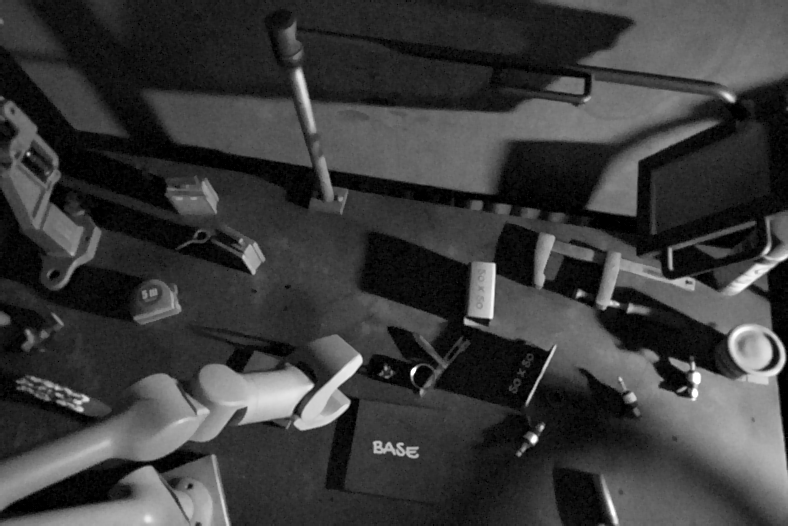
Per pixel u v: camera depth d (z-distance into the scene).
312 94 1.039
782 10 0.724
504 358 0.989
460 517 0.878
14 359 0.999
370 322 1.022
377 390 0.966
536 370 0.974
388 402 0.957
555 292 1.044
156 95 1.135
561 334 1.008
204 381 0.624
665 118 0.926
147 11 0.933
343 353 0.793
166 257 1.085
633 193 1.123
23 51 1.093
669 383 0.968
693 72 0.833
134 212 1.131
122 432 0.539
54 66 1.114
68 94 1.191
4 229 2.112
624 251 1.081
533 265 1.048
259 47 0.958
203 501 0.863
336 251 1.087
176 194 1.060
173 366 0.990
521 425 0.939
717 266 0.707
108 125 1.269
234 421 0.674
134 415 0.552
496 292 1.045
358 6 0.841
